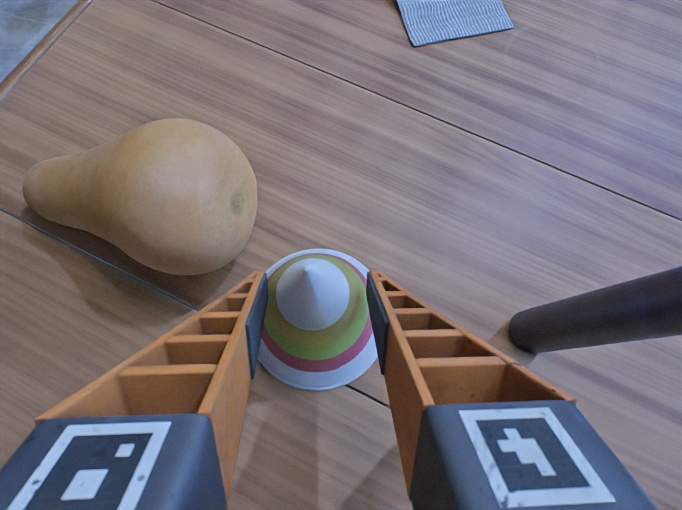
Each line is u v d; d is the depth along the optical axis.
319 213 0.205
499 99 0.230
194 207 0.141
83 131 0.216
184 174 0.139
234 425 0.090
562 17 0.252
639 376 0.184
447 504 0.059
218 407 0.076
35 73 0.226
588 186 0.215
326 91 0.229
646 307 0.107
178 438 0.065
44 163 0.174
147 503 0.055
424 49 0.240
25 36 1.171
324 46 0.239
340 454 0.170
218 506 0.075
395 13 0.248
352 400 0.177
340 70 0.234
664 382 0.184
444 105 0.228
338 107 0.225
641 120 0.229
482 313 0.191
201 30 0.240
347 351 0.154
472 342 0.097
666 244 0.205
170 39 0.237
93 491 0.056
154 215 0.137
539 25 0.249
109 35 0.236
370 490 0.167
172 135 0.143
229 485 0.084
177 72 0.230
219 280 0.192
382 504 0.165
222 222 0.152
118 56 0.232
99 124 0.217
